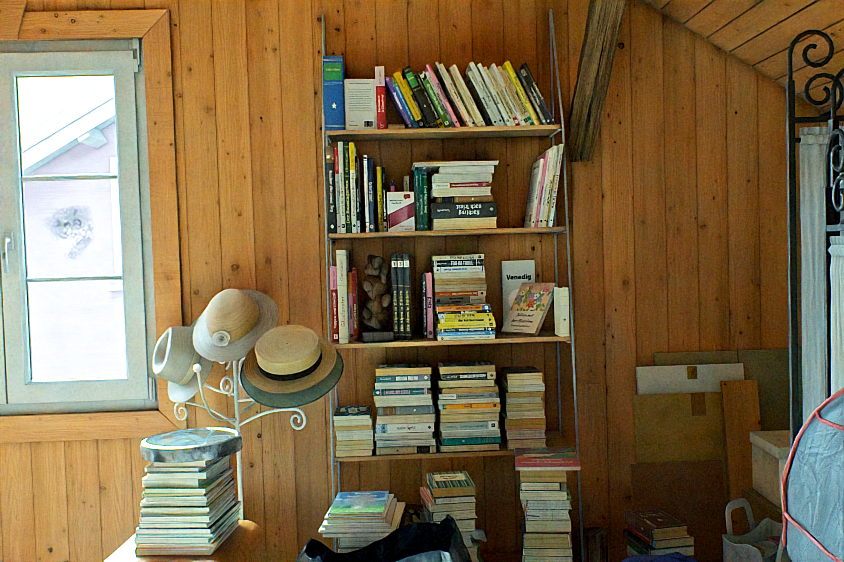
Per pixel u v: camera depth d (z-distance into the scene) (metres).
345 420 2.908
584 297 3.213
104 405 3.184
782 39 2.869
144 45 3.103
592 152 3.163
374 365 3.195
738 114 3.207
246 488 3.196
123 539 3.188
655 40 3.185
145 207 3.161
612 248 3.210
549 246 3.201
